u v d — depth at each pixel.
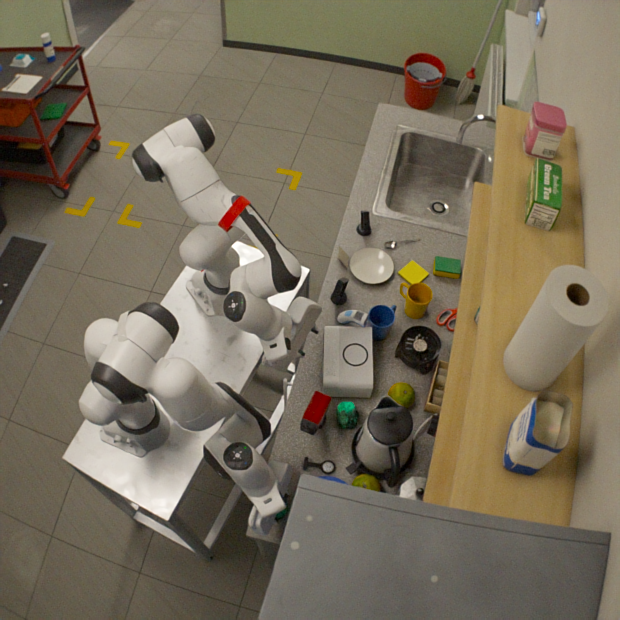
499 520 0.725
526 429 0.848
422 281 2.006
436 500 1.202
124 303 3.000
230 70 4.058
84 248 3.183
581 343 0.868
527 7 2.876
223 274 1.764
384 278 1.989
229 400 1.275
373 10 3.667
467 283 1.495
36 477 2.485
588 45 1.326
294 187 3.439
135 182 3.450
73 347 2.855
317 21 3.859
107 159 3.560
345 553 0.703
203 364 1.843
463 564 0.694
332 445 1.699
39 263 3.117
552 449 0.815
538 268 1.154
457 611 0.660
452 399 1.327
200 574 2.305
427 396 1.763
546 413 0.875
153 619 2.180
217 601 2.245
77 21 4.563
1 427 2.602
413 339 1.888
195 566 2.323
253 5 3.850
